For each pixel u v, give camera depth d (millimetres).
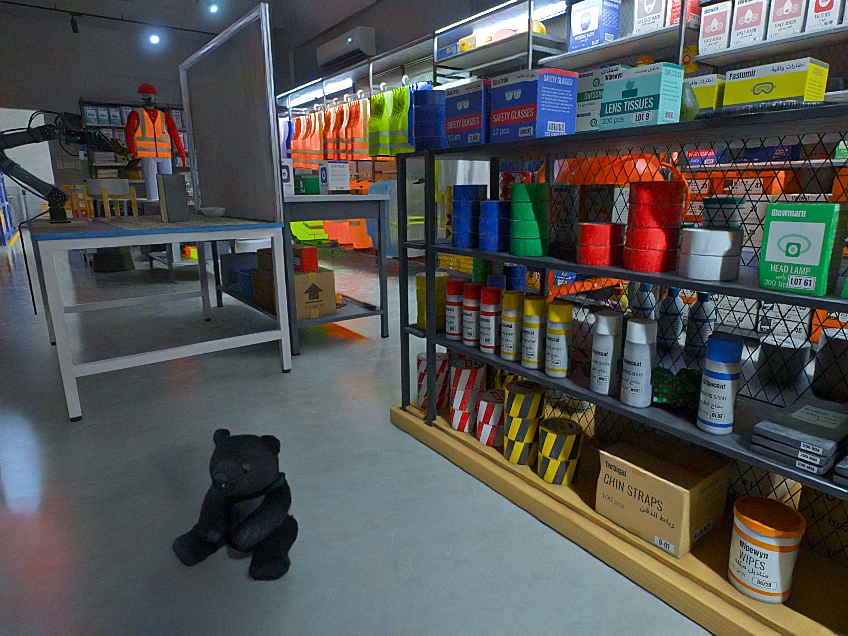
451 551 1297
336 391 2333
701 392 1068
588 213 1529
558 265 1276
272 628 1074
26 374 2592
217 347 2340
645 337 1146
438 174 4766
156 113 6742
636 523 1220
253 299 3363
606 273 1168
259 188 2614
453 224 1621
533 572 1223
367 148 5919
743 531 1028
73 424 2028
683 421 1114
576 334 1629
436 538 1346
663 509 1156
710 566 1124
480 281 1976
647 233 1108
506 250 1505
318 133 6733
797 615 994
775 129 972
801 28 2617
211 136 3136
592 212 1678
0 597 1164
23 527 1407
